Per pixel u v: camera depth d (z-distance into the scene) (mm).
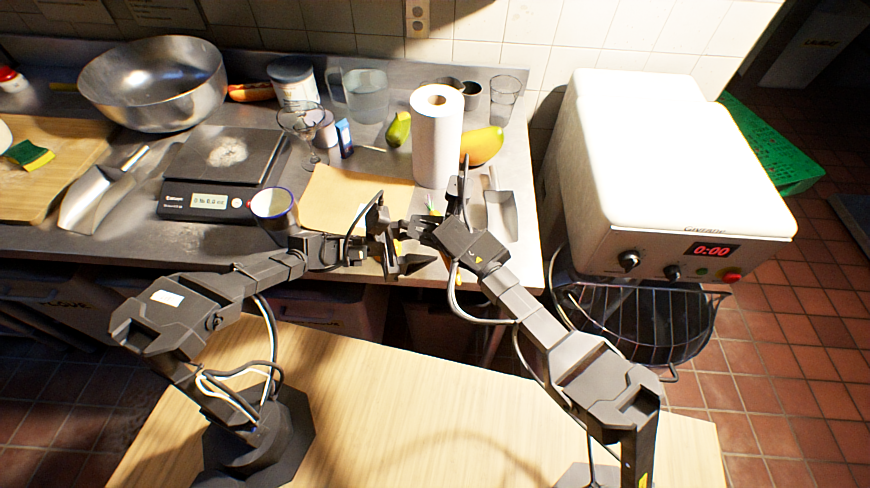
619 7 1073
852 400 1621
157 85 1212
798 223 2192
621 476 493
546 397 819
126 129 1133
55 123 1109
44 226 918
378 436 765
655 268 923
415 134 913
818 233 2153
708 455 763
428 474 730
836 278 1979
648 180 858
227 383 816
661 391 427
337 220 950
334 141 1108
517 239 922
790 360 1714
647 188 843
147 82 1199
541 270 887
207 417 608
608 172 872
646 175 868
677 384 1636
